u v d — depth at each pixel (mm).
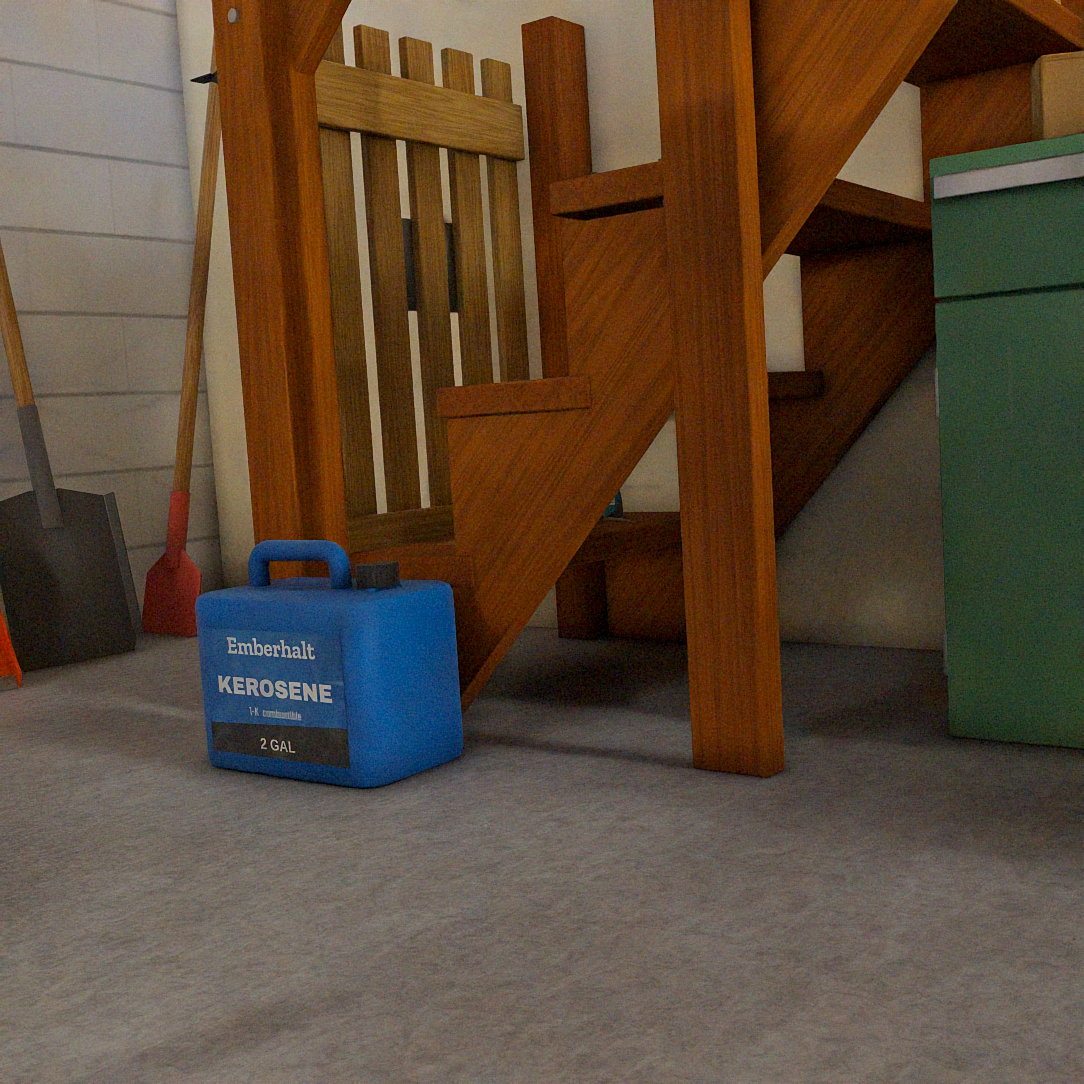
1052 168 1299
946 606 1443
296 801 1365
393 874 1122
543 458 1568
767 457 1333
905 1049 764
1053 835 1116
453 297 2127
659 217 1434
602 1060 774
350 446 1930
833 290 1944
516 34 2312
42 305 2615
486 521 1632
